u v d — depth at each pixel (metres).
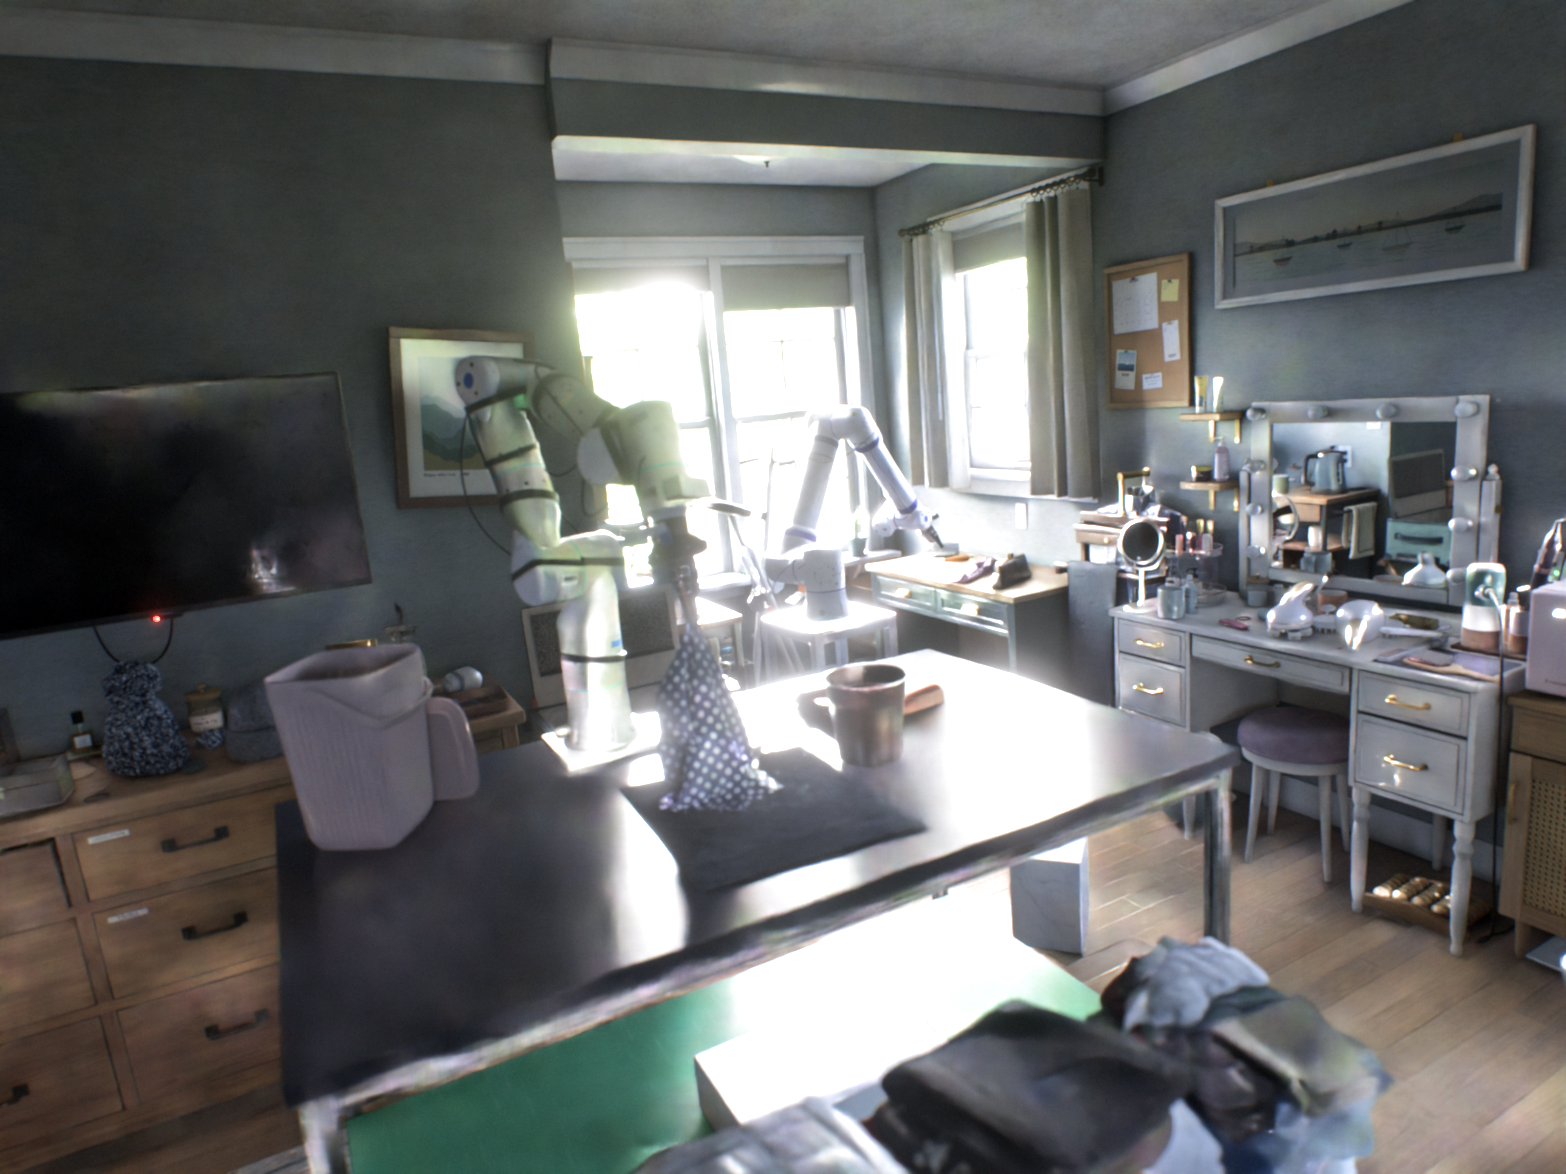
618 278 4.499
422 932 1.335
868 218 5.053
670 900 1.366
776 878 1.403
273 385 2.385
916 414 4.873
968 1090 1.016
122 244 2.366
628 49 2.752
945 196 4.545
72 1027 2.115
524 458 1.882
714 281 4.710
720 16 2.604
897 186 4.856
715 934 1.269
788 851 1.474
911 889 1.421
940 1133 1.023
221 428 2.351
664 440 1.623
